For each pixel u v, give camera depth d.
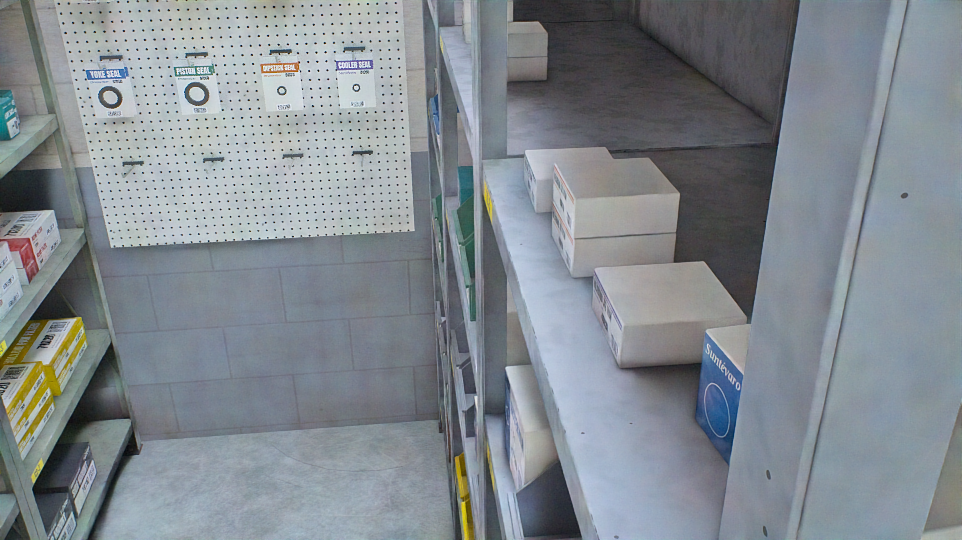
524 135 1.024
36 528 2.074
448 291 1.888
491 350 1.065
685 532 0.436
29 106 2.384
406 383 2.932
